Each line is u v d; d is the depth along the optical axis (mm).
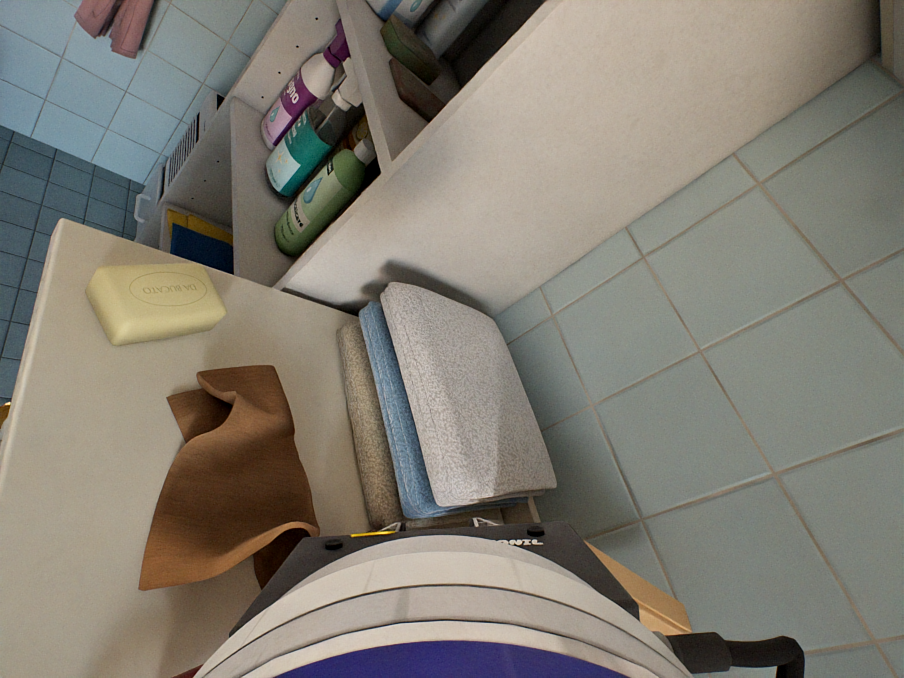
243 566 392
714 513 520
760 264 548
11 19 1180
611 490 599
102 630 309
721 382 546
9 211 1267
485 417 525
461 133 477
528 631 55
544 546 153
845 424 465
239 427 412
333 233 552
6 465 317
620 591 121
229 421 400
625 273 656
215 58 1362
